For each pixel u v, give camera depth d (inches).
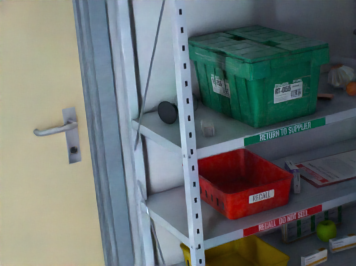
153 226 102.97
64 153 102.22
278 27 109.82
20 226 101.91
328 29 113.96
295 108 95.51
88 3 95.62
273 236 117.11
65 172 102.97
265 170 104.59
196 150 88.93
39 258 104.34
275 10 108.88
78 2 96.66
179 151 90.32
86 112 101.68
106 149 101.70
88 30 96.95
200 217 91.37
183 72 85.50
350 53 116.99
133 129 101.75
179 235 95.67
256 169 106.70
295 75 93.74
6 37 94.78
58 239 104.95
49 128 100.38
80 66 99.87
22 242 102.61
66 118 100.95
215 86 98.94
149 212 102.83
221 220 97.41
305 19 111.62
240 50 93.79
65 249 105.82
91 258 108.03
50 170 101.91
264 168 104.77
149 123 99.09
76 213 105.22
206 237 93.36
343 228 117.55
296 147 116.67
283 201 99.41
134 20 99.46
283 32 101.37
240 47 95.26
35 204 102.12
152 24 100.76
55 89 99.43
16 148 98.98
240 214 97.05
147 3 99.69
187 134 87.71
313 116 96.49
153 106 103.84
